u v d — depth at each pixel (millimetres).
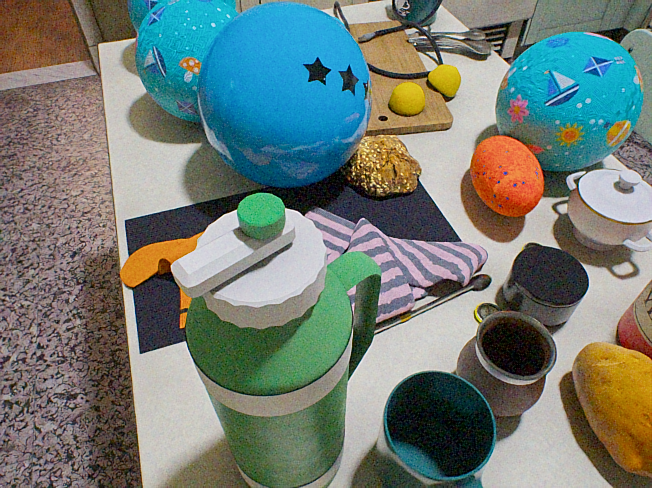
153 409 477
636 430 408
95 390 1295
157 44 656
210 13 663
